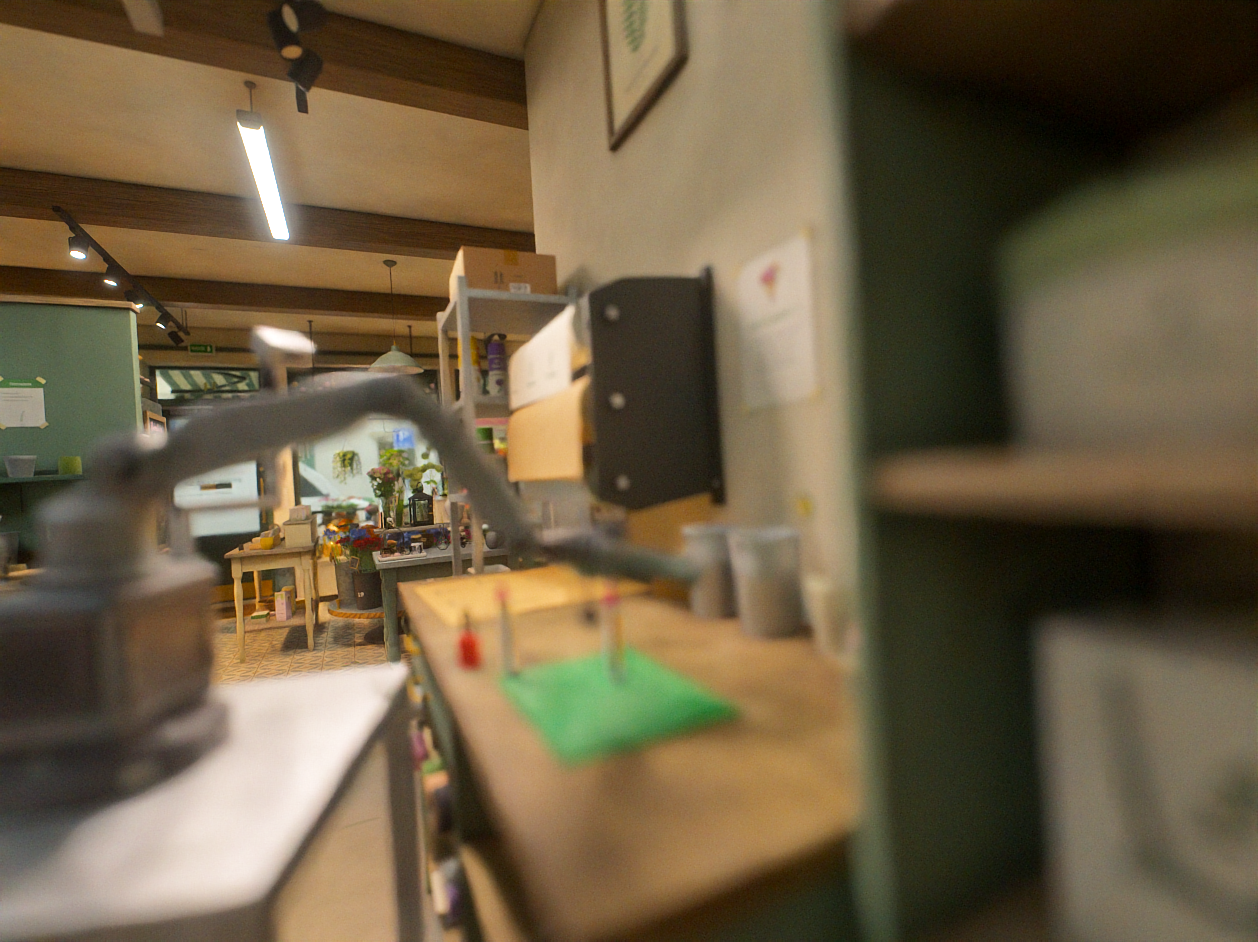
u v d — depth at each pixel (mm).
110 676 597
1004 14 391
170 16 1984
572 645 981
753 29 1133
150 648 647
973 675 451
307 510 4877
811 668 804
